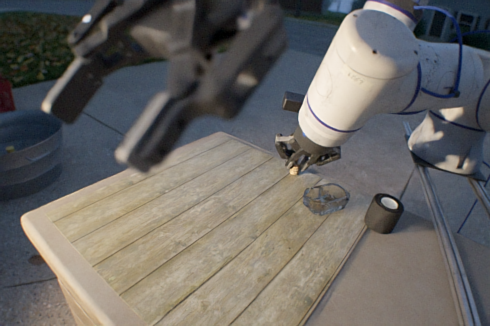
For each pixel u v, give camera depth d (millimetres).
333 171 1798
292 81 3617
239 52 138
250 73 148
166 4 169
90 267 390
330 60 353
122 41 178
